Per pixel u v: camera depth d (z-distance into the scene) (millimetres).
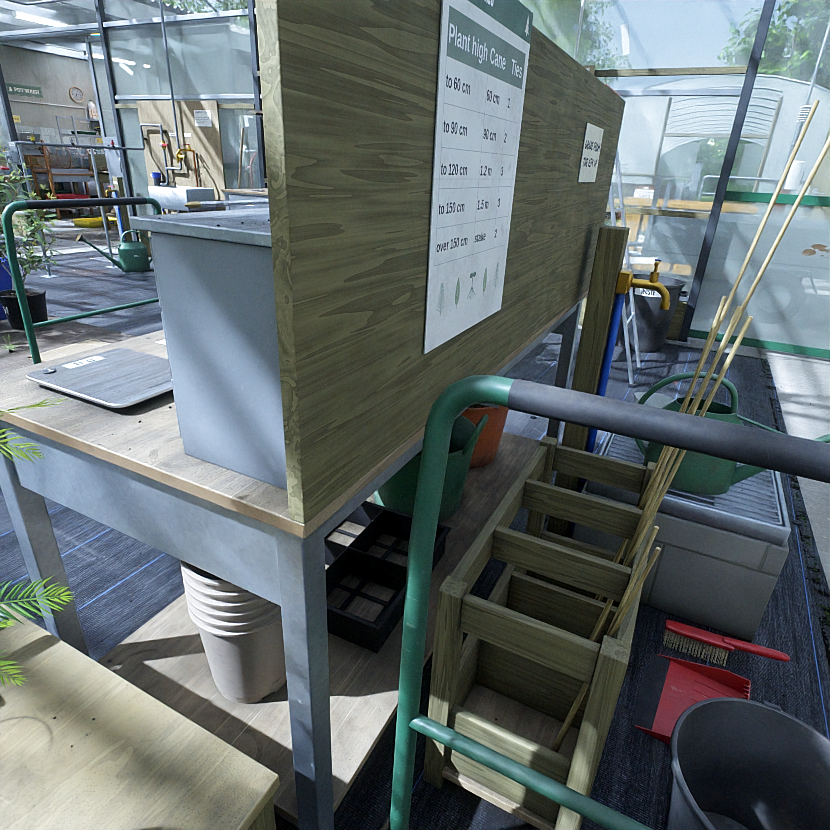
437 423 546
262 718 974
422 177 594
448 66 584
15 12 7909
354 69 450
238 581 684
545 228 1092
